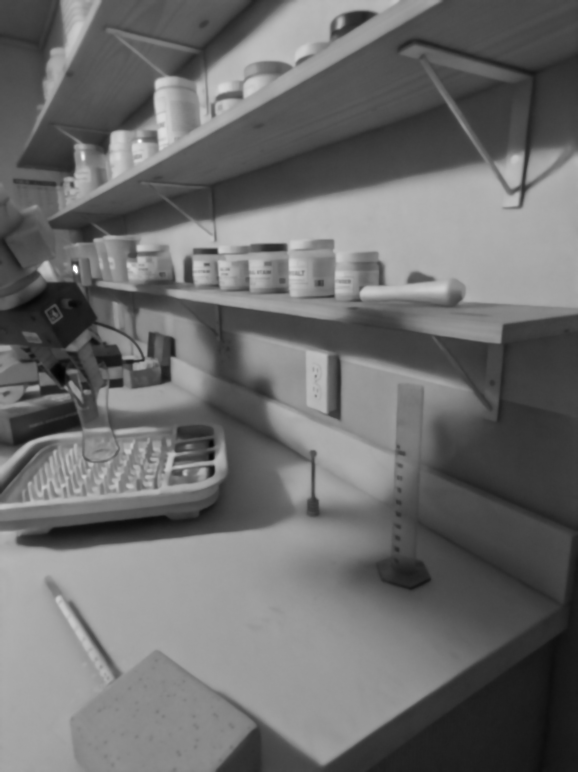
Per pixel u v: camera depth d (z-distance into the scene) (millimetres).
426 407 737
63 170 2605
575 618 591
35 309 549
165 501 732
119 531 752
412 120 682
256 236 1090
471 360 657
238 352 1258
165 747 369
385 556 676
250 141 792
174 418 1296
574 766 626
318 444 965
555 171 533
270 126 708
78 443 950
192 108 1076
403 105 627
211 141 789
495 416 632
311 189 896
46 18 2453
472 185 618
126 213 1872
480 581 622
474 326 445
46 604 596
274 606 582
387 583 620
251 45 993
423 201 685
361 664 498
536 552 596
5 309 566
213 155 889
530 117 547
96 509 716
